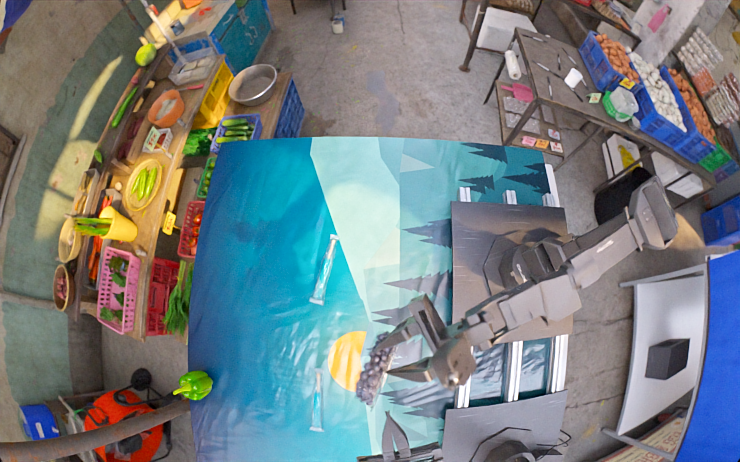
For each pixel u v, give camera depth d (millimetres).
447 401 594
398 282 694
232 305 688
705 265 646
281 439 570
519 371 577
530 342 625
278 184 788
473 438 525
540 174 768
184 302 1147
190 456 1212
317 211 758
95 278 937
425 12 2362
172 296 1080
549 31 2324
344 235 735
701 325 1023
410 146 807
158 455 1175
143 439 1002
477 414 546
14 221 644
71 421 652
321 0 2519
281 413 596
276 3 2578
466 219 697
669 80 845
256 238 742
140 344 1479
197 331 665
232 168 813
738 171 864
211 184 801
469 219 697
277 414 595
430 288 685
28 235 790
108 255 1011
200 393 545
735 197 906
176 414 568
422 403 597
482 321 318
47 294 940
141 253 966
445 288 684
